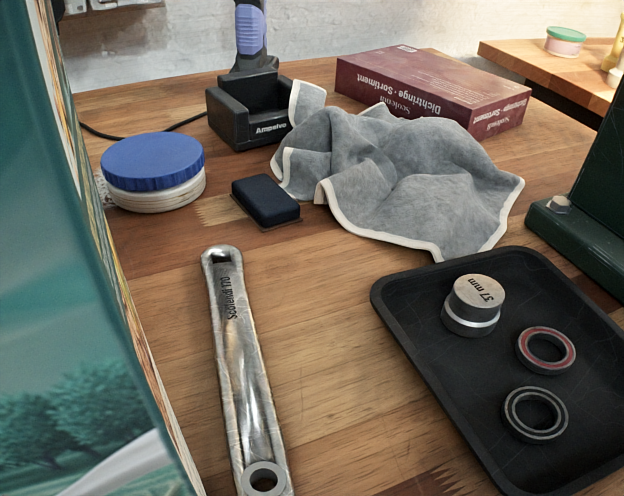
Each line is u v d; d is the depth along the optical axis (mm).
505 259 359
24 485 94
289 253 380
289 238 394
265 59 609
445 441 259
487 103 504
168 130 530
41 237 58
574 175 490
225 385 270
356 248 387
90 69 687
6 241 57
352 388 287
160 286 348
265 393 267
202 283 352
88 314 70
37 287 63
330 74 685
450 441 259
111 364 79
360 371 296
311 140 442
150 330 316
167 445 103
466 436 239
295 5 747
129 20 658
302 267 368
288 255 378
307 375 293
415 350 283
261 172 471
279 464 234
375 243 393
